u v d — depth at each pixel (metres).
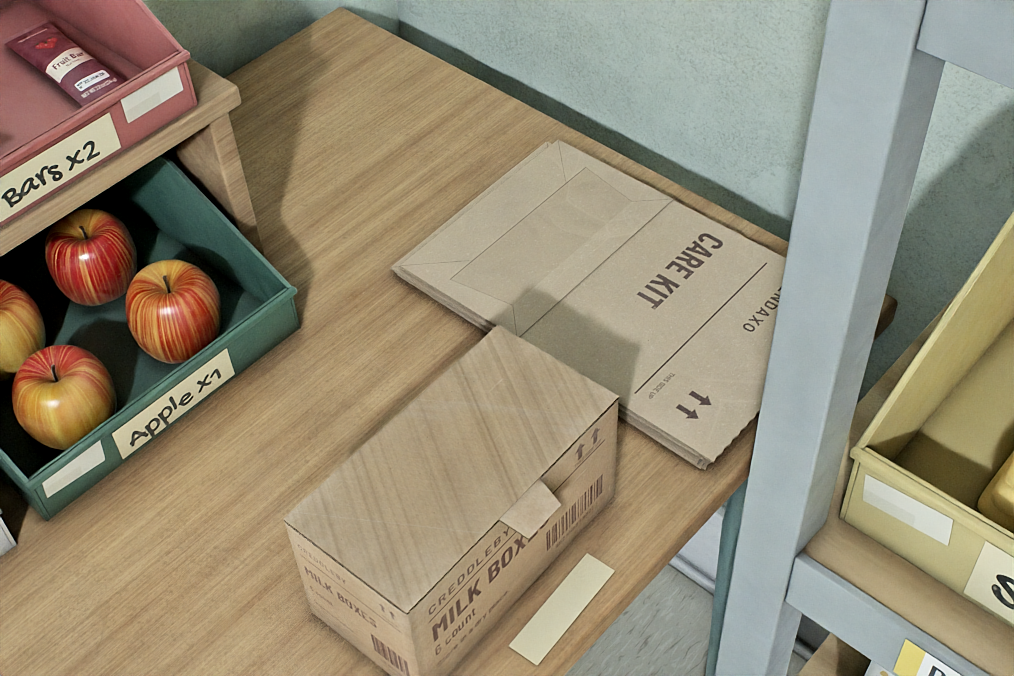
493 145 1.209
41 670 0.865
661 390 0.986
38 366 0.957
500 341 0.891
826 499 0.692
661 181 1.166
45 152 0.878
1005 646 0.664
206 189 1.060
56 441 0.957
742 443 0.967
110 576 0.912
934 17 0.440
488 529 0.789
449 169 1.189
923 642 0.666
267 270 1.032
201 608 0.892
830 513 0.722
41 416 0.938
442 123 1.234
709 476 0.948
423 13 1.455
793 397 0.616
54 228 1.053
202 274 1.016
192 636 0.878
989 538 0.633
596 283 1.064
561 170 1.157
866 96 0.478
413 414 0.850
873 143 0.489
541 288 1.061
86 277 1.045
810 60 1.108
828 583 0.694
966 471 0.732
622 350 1.014
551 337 1.027
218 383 1.017
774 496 0.677
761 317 1.031
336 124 1.239
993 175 1.047
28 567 0.920
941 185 1.090
